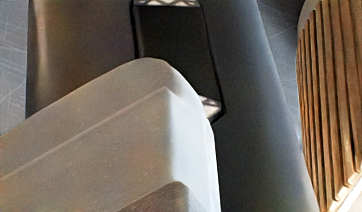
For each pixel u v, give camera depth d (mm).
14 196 136
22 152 152
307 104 325
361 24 313
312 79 327
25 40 365
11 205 134
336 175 276
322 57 323
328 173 282
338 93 302
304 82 334
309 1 361
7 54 368
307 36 345
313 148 303
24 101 380
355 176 268
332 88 305
